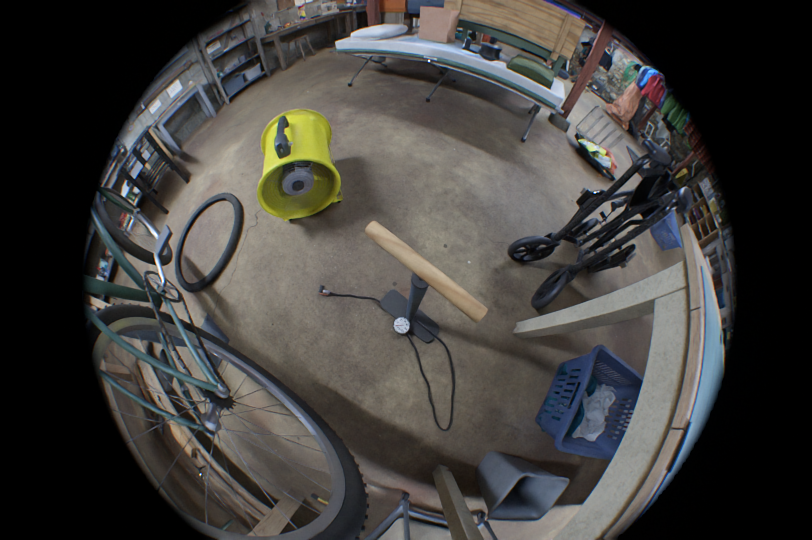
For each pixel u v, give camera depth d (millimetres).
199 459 452
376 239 370
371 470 705
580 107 1774
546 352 874
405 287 932
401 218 1022
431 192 1073
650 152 224
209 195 1055
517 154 1216
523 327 815
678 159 1776
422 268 352
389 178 1089
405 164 1123
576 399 564
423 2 795
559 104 847
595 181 1243
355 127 1218
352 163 1115
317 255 955
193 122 1320
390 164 1119
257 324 853
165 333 241
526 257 964
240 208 988
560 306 937
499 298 936
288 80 1568
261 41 1110
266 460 664
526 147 1253
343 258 956
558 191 1150
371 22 1086
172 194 1080
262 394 766
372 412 785
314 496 221
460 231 1017
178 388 691
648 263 1073
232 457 632
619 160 1457
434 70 1596
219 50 726
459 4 668
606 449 556
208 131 1340
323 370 821
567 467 687
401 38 996
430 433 768
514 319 912
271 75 1711
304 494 627
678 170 1522
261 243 962
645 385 183
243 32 746
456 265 968
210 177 1107
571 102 1123
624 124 1861
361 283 928
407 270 952
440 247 989
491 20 744
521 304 932
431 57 950
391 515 564
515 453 736
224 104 1543
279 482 632
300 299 897
